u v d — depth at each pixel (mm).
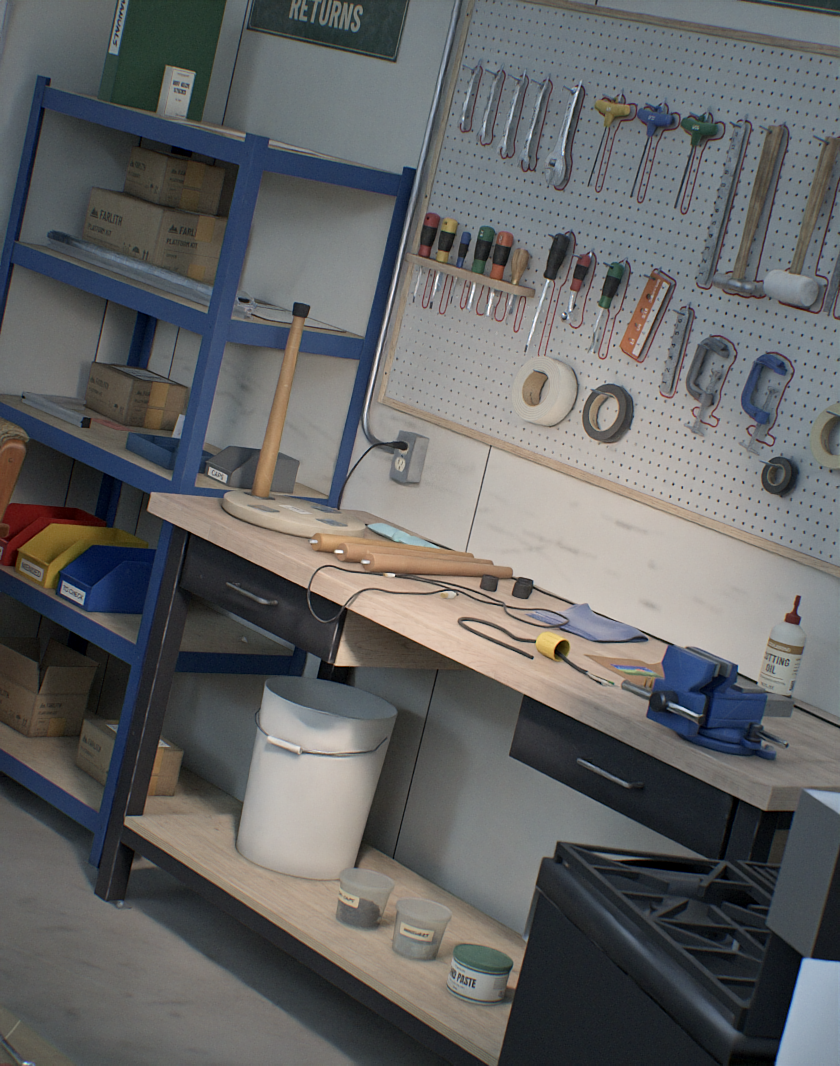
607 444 5241
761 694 4313
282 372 5460
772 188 4950
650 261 5183
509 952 5206
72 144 6318
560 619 5016
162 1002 5053
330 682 5577
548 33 5454
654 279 5155
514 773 5422
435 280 5678
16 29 6137
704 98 5101
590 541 5296
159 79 6076
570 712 4453
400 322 5754
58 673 6224
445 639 4710
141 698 5500
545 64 5455
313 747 5311
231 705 6180
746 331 4976
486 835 5474
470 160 5616
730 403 4995
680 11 5203
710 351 5044
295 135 6135
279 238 6157
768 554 4930
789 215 4913
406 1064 5026
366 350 5832
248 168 5491
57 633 6688
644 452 5161
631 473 5184
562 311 5366
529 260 5452
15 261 6177
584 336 5312
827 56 4869
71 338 6468
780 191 4935
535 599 5233
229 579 5292
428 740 5634
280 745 5318
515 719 5430
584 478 5279
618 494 5244
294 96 6148
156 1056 4781
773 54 4972
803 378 4860
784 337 4902
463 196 5625
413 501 5725
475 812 5505
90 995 5004
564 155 5373
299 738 5315
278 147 5635
